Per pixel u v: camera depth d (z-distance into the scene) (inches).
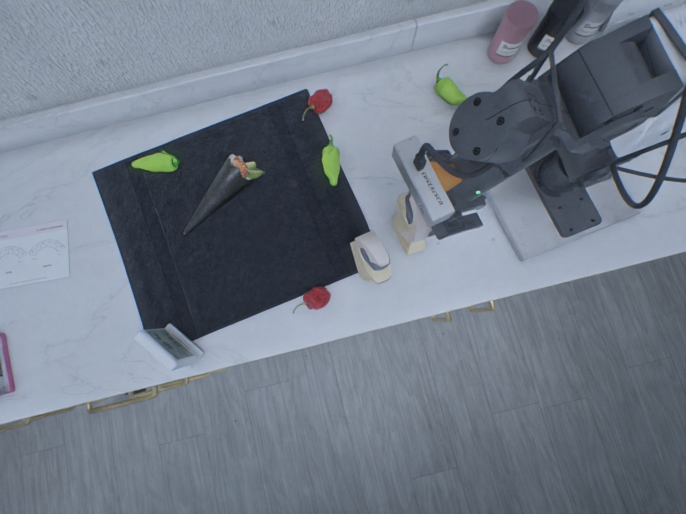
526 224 22.99
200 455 55.30
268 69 24.10
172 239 24.01
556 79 11.88
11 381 22.80
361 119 25.15
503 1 23.63
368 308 23.00
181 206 24.37
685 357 55.29
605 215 22.92
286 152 24.75
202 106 25.72
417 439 54.65
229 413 56.17
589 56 11.42
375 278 20.50
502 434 54.37
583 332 56.39
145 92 23.44
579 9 11.25
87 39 19.46
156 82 23.51
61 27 18.46
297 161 24.62
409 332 57.28
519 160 13.94
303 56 23.73
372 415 55.43
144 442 55.88
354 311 23.00
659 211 23.40
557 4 22.34
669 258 57.82
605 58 11.19
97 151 25.42
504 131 11.35
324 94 24.54
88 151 25.44
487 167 13.35
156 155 23.65
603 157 17.39
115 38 19.81
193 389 56.94
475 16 23.98
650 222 23.31
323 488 53.97
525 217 23.07
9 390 22.55
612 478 52.88
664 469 52.85
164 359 19.51
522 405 54.95
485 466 53.72
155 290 23.48
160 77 23.27
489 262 23.23
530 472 53.39
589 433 53.99
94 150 25.44
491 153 11.78
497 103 11.41
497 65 25.48
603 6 22.37
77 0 17.36
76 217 24.66
